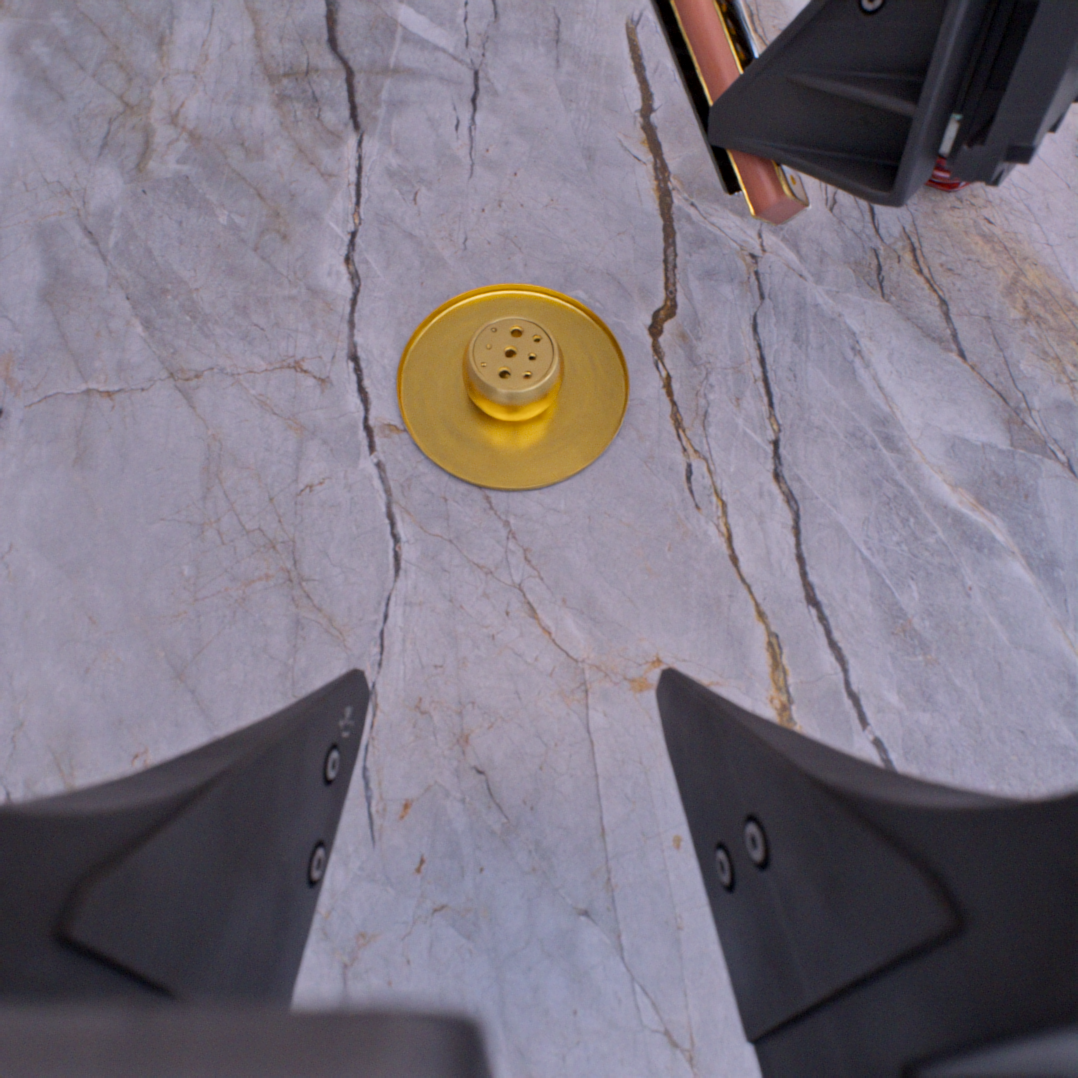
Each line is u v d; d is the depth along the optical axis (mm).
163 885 66
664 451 266
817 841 75
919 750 228
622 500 258
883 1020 65
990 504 260
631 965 205
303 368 276
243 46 341
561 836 217
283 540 250
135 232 299
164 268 292
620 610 243
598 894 212
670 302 290
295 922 105
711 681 235
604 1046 198
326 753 117
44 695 230
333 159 316
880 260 300
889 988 64
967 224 308
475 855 215
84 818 55
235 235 299
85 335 280
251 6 351
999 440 269
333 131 322
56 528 251
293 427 267
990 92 159
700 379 277
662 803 221
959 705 233
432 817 219
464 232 302
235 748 89
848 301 292
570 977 204
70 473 258
